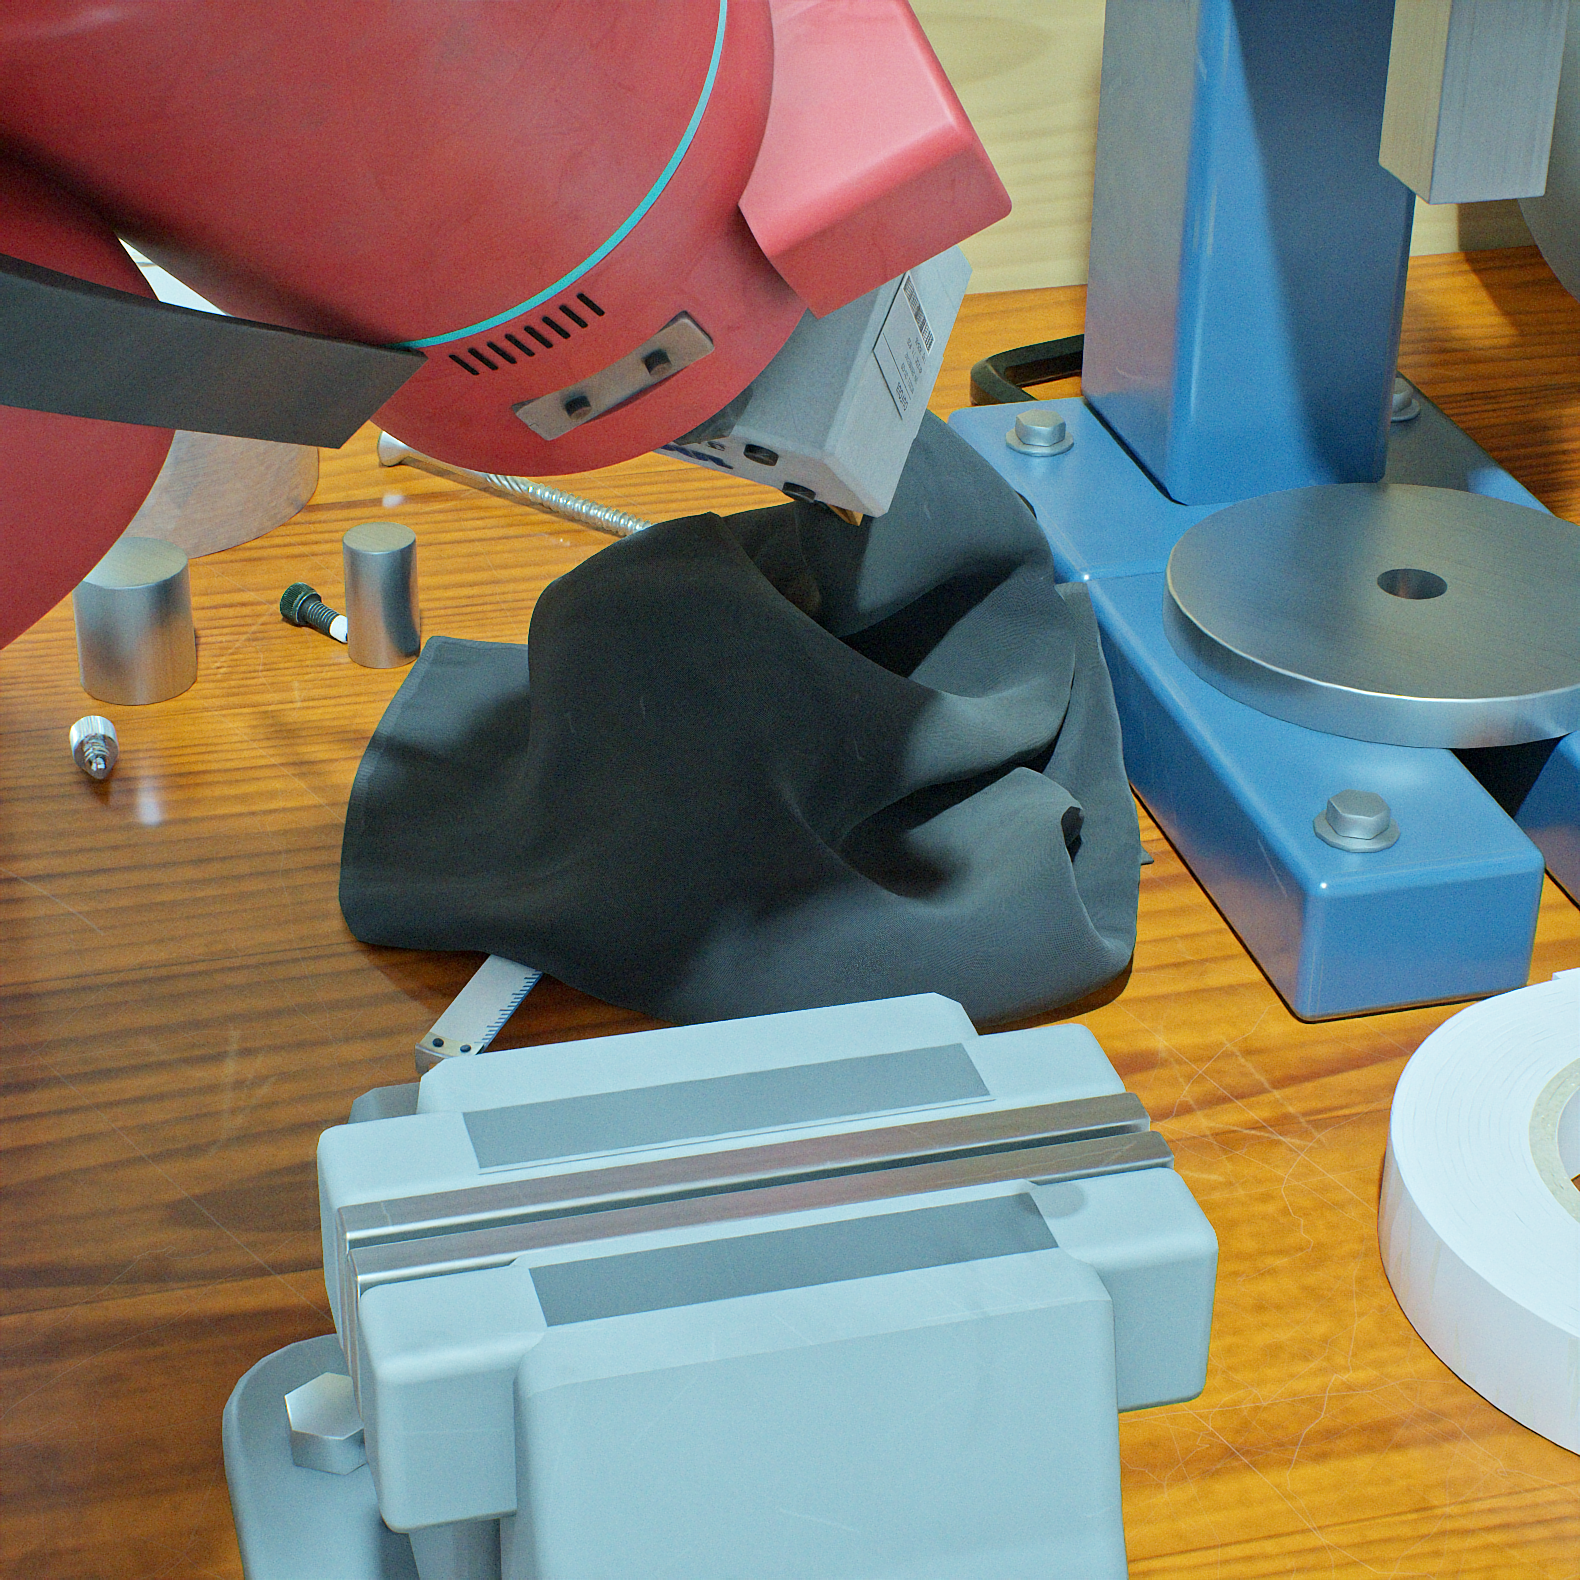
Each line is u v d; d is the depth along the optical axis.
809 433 0.571
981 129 1.034
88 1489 0.571
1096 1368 0.422
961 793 0.746
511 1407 0.414
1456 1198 0.607
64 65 0.382
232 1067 0.680
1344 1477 0.578
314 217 0.431
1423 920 0.692
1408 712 0.727
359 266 0.449
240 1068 0.679
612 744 0.715
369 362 0.473
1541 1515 0.571
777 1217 0.433
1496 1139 0.623
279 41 0.389
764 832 0.679
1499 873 0.691
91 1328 0.608
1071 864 0.692
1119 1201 0.437
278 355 0.454
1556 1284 0.586
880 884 0.703
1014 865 0.696
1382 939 0.691
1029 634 0.786
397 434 0.543
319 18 0.390
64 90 0.389
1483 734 0.729
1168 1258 0.431
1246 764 0.723
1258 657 0.740
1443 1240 0.596
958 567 0.766
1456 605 0.764
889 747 0.712
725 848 0.683
